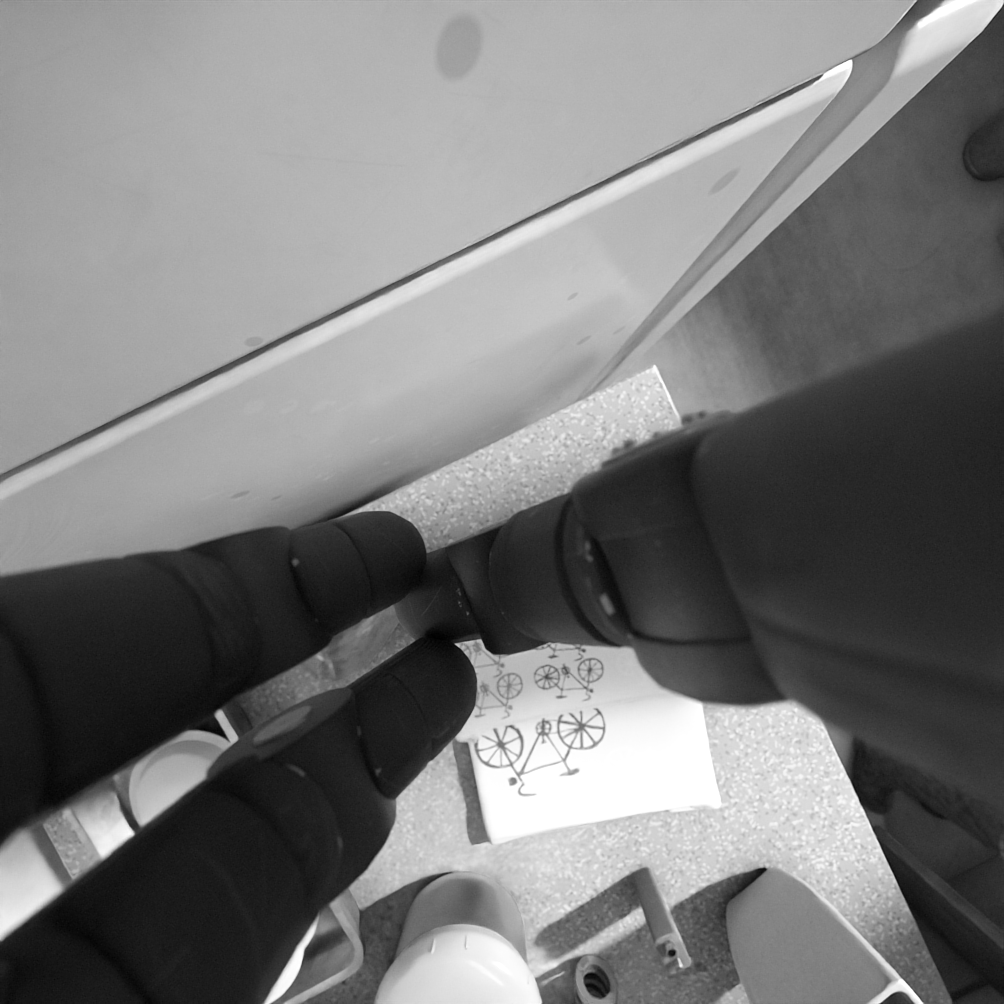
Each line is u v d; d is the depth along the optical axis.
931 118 1.173
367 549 0.068
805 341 1.190
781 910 0.259
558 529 0.055
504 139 0.078
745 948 0.255
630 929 0.294
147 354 0.089
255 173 0.063
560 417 0.281
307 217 0.075
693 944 0.296
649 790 0.277
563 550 0.053
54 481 0.120
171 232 0.065
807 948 0.236
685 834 0.293
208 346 0.095
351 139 0.065
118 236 0.062
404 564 0.073
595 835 0.291
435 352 0.160
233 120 0.055
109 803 0.271
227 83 0.051
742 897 0.285
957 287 1.192
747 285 1.182
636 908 0.294
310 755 0.052
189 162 0.057
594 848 0.292
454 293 0.124
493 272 0.123
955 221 1.185
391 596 0.072
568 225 0.118
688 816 0.292
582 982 0.277
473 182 0.085
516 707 0.268
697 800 0.278
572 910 0.293
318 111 0.059
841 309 1.189
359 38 0.053
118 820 0.271
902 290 1.190
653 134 0.097
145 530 0.203
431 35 0.056
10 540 0.144
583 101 0.079
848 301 1.188
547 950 0.294
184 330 0.087
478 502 0.282
